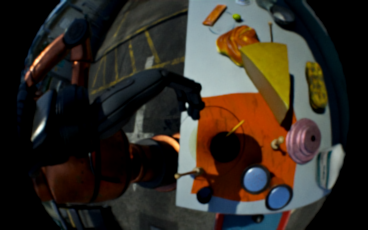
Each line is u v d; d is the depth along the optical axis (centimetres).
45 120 6.2
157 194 140.2
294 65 28.1
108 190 37.3
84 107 8.5
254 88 32.9
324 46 17.6
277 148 26.6
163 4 253.1
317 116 22.4
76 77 31.5
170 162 76.2
